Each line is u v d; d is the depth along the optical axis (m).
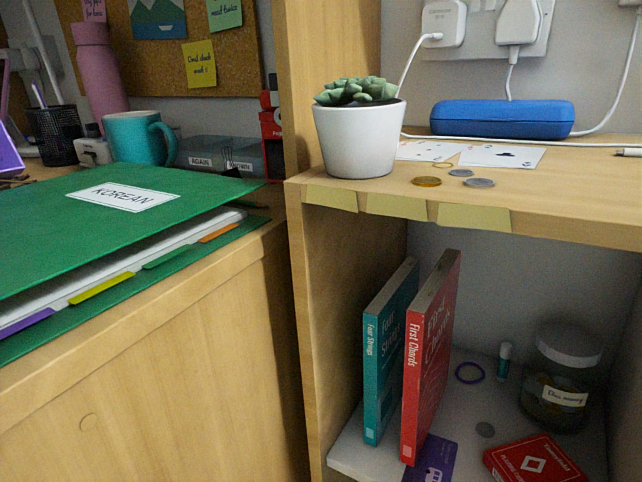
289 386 0.520
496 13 0.470
